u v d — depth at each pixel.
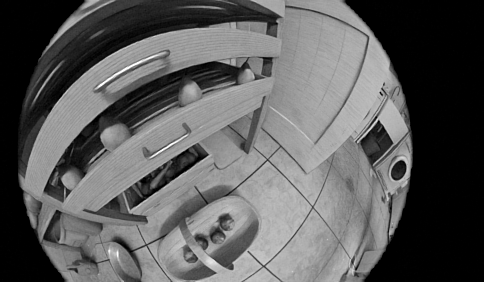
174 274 0.260
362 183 0.419
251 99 0.290
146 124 0.253
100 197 0.191
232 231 0.447
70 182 0.109
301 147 0.563
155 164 0.273
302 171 0.612
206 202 0.565
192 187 0.610
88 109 0.076
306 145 0.522
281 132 0.666
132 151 0.170
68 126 0.059
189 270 0.308
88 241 0.300
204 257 0.215
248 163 0.678
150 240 0.432
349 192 0.432
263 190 0.578
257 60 0.515
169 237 0.365
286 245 0.381
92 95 0.071
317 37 0.155
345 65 0.131
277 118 0.641
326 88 0.276
